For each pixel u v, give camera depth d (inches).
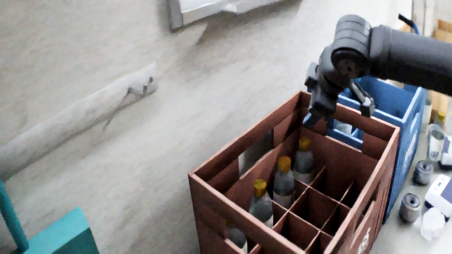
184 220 27.14
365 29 17.47
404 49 15.69
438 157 34.39
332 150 31.03
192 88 24.25
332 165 31.63
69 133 17.31
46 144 16.24
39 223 16.94
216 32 24.61
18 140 14.74
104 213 20.79
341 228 17.12
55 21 15.14
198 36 23.38
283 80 33.15
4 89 13.63
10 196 15.04
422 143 40.72
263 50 29.47
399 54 15.88
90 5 16.55
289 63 33.25
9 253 14.67
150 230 24.45
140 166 22.33
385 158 21.78
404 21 57.11
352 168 29.72
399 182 31.41
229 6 24.02
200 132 26.04
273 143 30.21
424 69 15.21
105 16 17.50
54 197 17.53
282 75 32.79
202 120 25.88
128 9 18.55
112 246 21.91
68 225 16.94
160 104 22.37
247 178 28.19
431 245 26.63
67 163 17.83
